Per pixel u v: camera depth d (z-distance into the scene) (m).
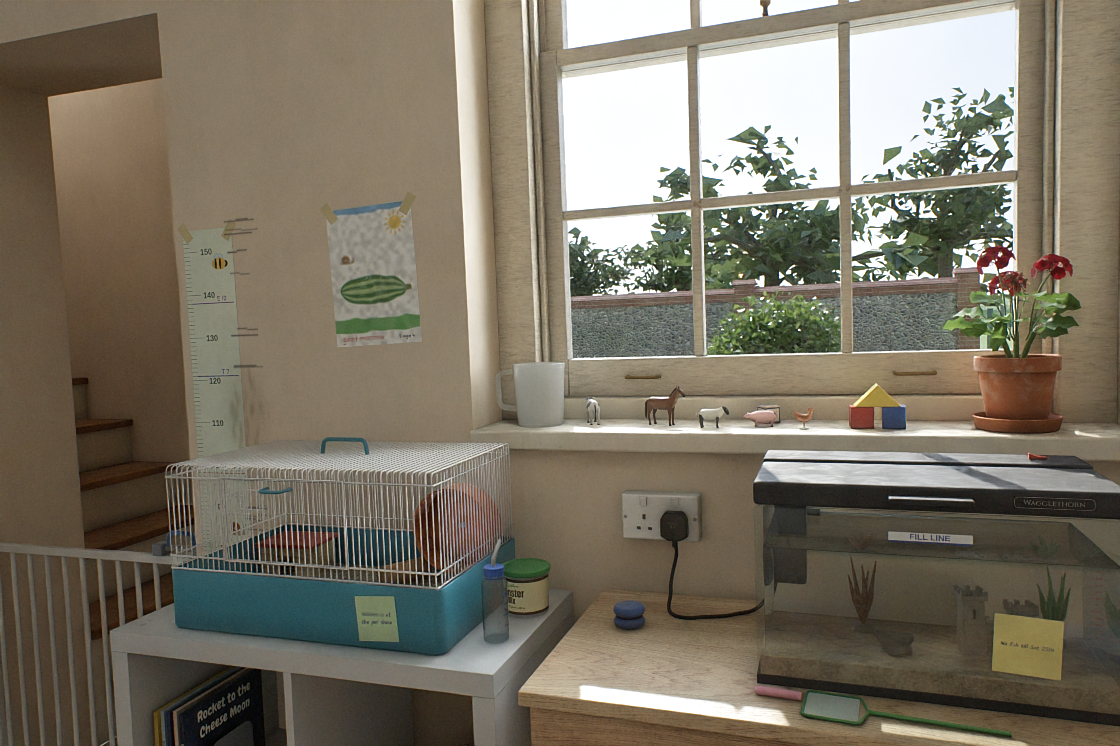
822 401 1.589
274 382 1.805
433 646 1.285
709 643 1.273
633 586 1.559
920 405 1.530
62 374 2.464
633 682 1.146
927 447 1.343
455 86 1.604
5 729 2.266
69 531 2.479
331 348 1.748
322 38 1.696
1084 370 1.412
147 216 3.440
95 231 3.542
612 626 1.358
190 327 1.870
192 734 1.497
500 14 1.719
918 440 1.347
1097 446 1.263
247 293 1.811
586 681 1.155
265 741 1.782
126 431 3.542
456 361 1.650
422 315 1.668
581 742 1.119
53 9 1.933
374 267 1.696
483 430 1.620
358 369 1.729
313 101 1.716
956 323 1.401
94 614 2.696
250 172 1.783
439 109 1.620
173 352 3.451
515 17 1.708
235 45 1.770
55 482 2.438
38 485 2.387
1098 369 1.405
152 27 1.919
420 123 1.636
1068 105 1.391
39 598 2.387
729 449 1.452
